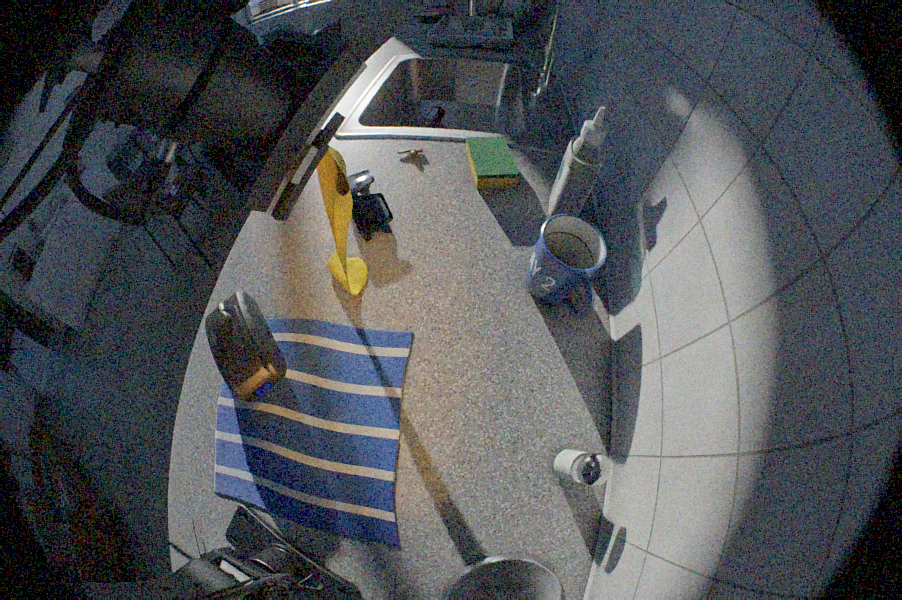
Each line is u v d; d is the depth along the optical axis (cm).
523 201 46.3
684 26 14.4
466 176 48.6
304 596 21.0
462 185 47.7
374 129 55.2
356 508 27.9
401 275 40.5
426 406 33.3
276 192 13.8
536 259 33.9
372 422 32.4
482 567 24.0
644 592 13.6
